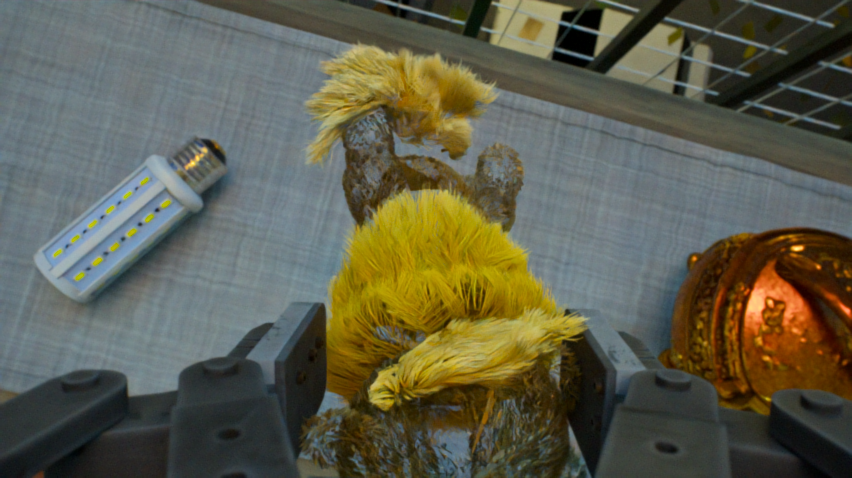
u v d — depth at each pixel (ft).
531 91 1.258
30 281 1.124
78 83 1.170
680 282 1.239
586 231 1.233
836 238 1.009
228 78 1.197
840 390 0.931
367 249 0.536
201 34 1.204
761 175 1.267
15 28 1.171
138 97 1.178
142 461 0.294
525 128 1.243
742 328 0.951
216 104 1.188
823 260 0.963
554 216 1.230
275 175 1.186
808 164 1.298
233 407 0.243
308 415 0.408
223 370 0.309
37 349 1.112
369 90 0.576
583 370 0.390
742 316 0.954
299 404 0.381
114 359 1.121
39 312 1.119
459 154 0.632
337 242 1.179
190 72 1.192
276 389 0.344
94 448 0.286
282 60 1.214
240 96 1.196
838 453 0.254
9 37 1.168
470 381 0.369
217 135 1.182
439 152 1.222
